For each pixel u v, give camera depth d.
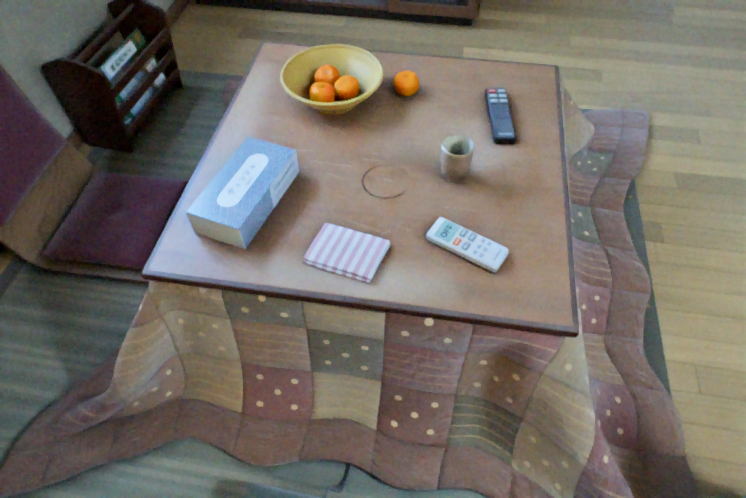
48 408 1.228
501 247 1.014
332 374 1.167
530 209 1.098
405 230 1.069
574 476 1.057
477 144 1.221
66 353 1.333
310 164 1.188
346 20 2.280
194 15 2.319
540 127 1.254
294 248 1.044
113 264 1.451
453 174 1.121
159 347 1.137
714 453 1.169
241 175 1.082
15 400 1.260
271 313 1.040
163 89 1.870
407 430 1.173
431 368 1.077
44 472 1.141
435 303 0.964
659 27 2.213
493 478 1.122
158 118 1.889
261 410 1.211
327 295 0.977
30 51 1.553
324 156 1.203
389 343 1.047
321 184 1.150
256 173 1.085
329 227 1.061
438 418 1.160
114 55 1.704
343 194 1.131
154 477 1.150
